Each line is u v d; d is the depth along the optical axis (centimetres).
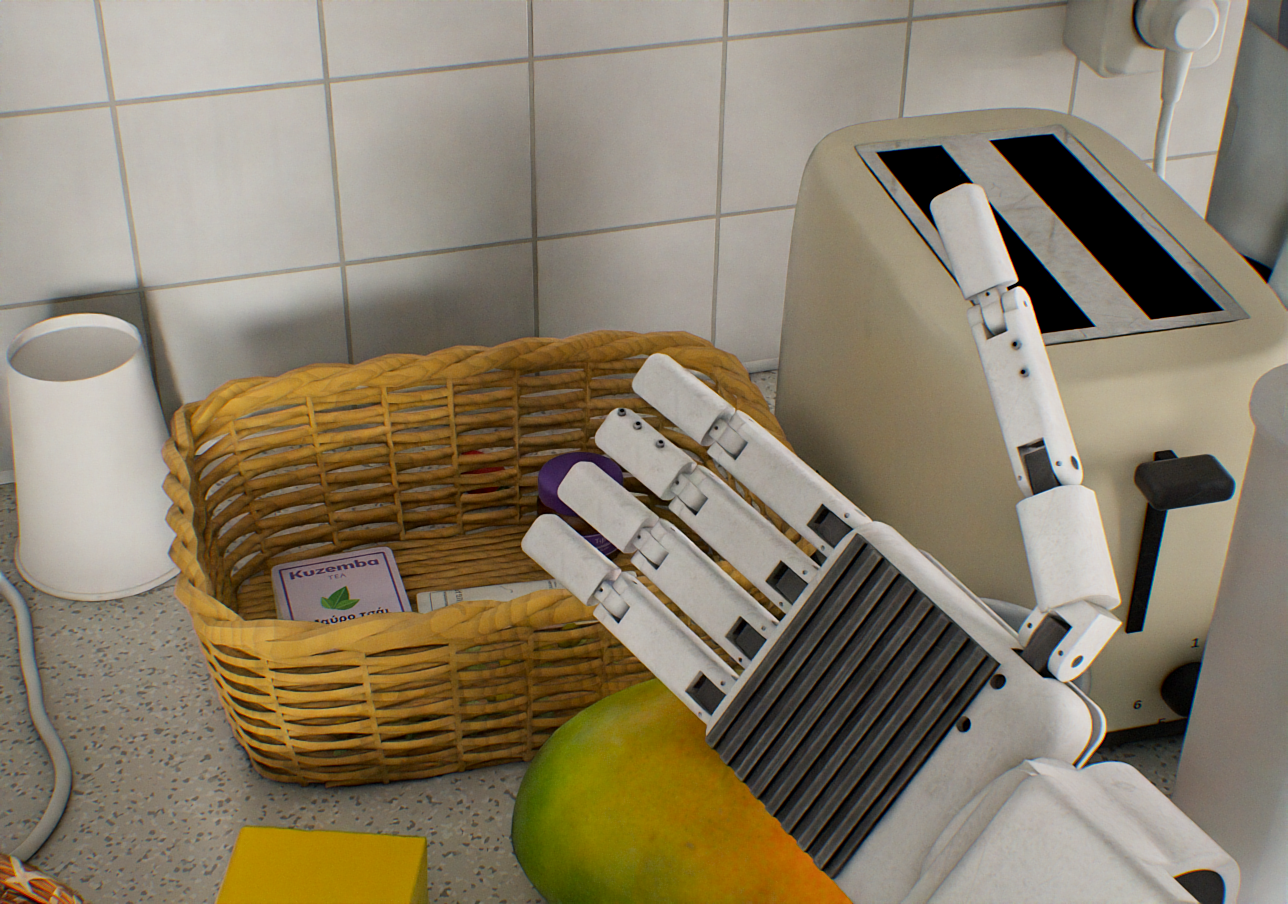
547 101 97.5
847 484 88.0
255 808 82.0
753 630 55.4
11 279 94.8
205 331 99.3
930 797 49.7
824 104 102.0
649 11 96.3
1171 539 78.7
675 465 57.1
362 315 101.4
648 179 101.6
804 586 54.6
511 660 88.0
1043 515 50.1
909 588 51.1
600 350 93.9
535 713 82.1
